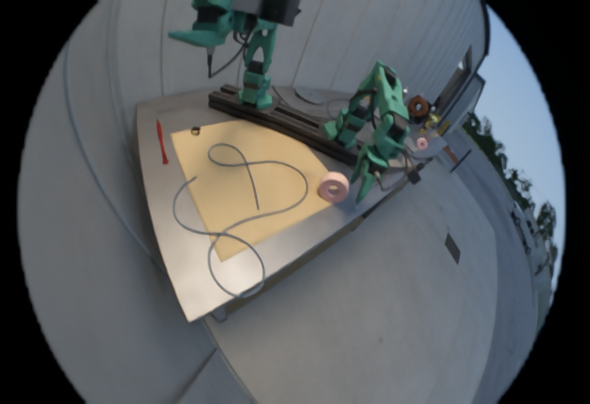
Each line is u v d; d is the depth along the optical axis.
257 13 0.163
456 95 3.274
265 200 0.391
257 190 0.399
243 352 0.888
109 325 0.091
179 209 0.316
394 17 0.692
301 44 0.654
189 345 0.324
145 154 0.351
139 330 0.144
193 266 0.272
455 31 0.991
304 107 0.715
